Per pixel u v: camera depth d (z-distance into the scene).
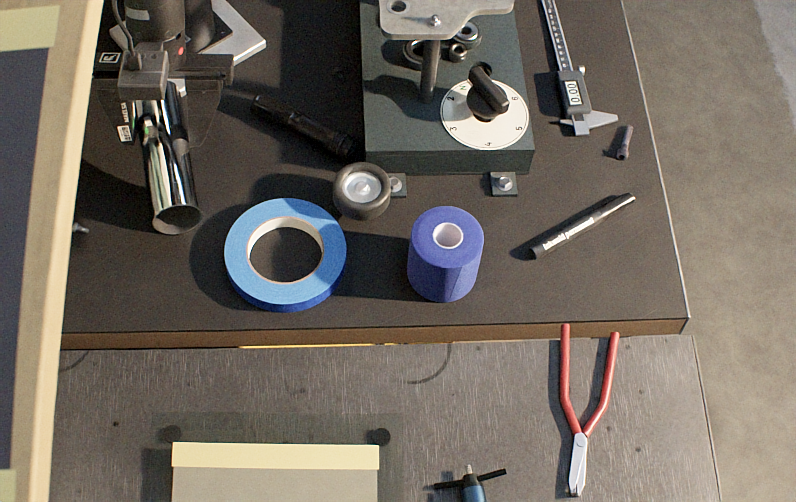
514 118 1.206
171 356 1.093
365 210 1.142
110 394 1.068
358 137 1.239
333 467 1.031
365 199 1.155
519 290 1.154
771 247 2.280
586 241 1.189
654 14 2.591
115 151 1.212
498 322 1.134
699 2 2.624
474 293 1.149
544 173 1.230
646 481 1.057
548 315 1.142
